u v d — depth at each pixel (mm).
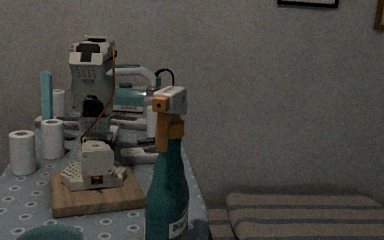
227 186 1604
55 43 1364
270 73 1503
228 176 1593
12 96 1391
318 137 1604
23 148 739
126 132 1038
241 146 1566
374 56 1545
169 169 500
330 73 1538
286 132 1578
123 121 1067
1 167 1452
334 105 1577
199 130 1523
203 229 609
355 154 1650
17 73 1372
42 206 646
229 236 1343
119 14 1369
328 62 1525
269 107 1539
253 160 1590
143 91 1268
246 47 1463
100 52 638
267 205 1428
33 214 621
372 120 1619
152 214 497
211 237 1369
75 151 888
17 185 713
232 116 1527
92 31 1371
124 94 1263
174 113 470
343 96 1572
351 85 1564
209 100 1497
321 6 1450
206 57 1452
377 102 1600
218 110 1513
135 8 1371
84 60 622
